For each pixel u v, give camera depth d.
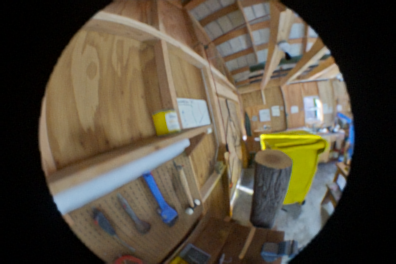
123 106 0.347
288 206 0.959
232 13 0.788
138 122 0.405
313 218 0.465
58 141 0.125
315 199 0.705
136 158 0.151
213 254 0.335
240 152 2.358
